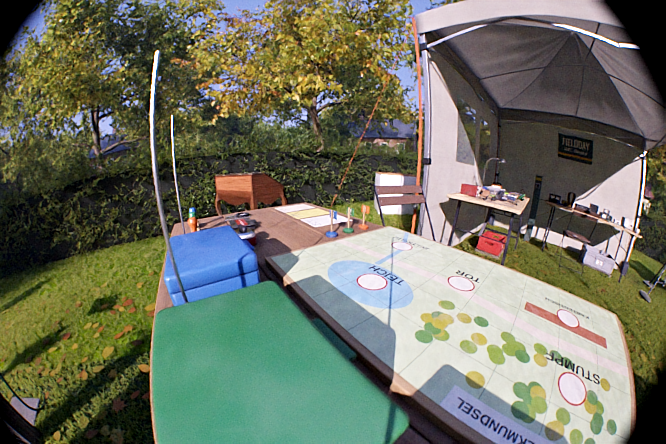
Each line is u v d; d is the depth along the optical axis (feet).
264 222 2.287
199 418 0.222
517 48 3.207
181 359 0.330
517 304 0.737
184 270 0.686
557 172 6.519
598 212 4.637
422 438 0.352
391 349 0.630
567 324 0.502
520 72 4.447
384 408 0.261
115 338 2.803
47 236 4.814
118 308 3.703
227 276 0.777
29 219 3.540
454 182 6.213
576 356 0.337
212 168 9.936
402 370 0.543
